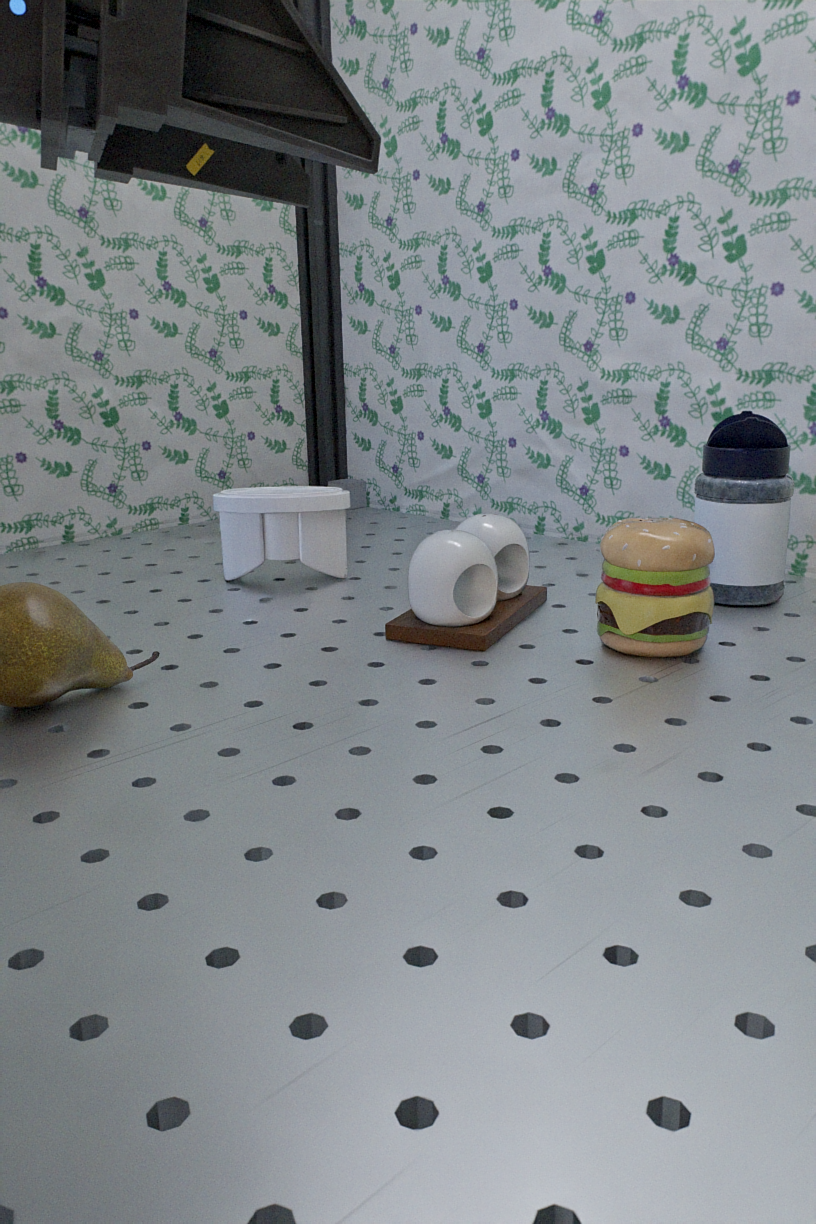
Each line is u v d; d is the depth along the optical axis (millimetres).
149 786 477
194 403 1167
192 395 1163
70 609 582
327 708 575
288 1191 248
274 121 316
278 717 563
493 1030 303
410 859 405
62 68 287
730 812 439
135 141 383
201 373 1166
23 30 299
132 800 463
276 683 620
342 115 323
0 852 418
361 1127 267
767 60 800
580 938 349
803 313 819
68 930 360
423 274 1130
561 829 427
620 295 944
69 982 331
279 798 462
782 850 406
